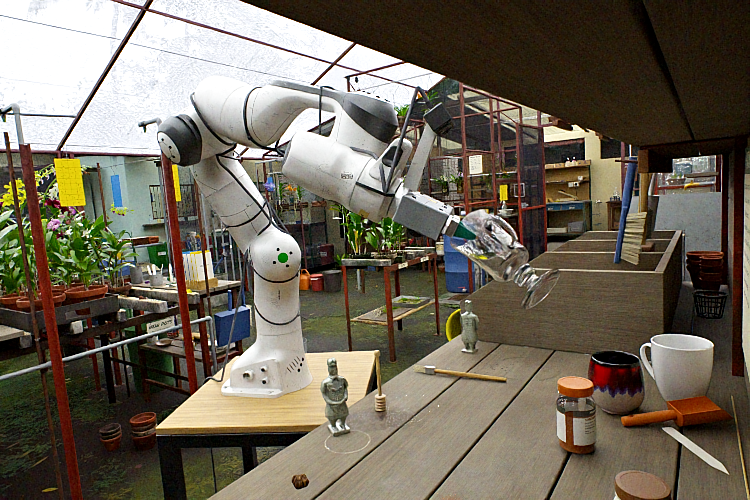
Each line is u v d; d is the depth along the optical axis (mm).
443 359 1108
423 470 669
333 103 786
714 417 712
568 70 268
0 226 2225
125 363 3042
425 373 1030
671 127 626
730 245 1440
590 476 629
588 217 10399
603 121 510
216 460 2375
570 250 1632
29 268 2036
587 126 546
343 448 744
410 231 691
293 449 752
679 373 780
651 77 303
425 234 652
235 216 1091
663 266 1038
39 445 2670
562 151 10584
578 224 9954
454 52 217
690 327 1212
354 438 773
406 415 840
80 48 3966
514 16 177
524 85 299
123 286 2821
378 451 728
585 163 10044
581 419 669
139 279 3081
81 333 2145
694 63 273
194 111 938
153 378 3324
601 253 1303
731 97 409
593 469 643
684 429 729
